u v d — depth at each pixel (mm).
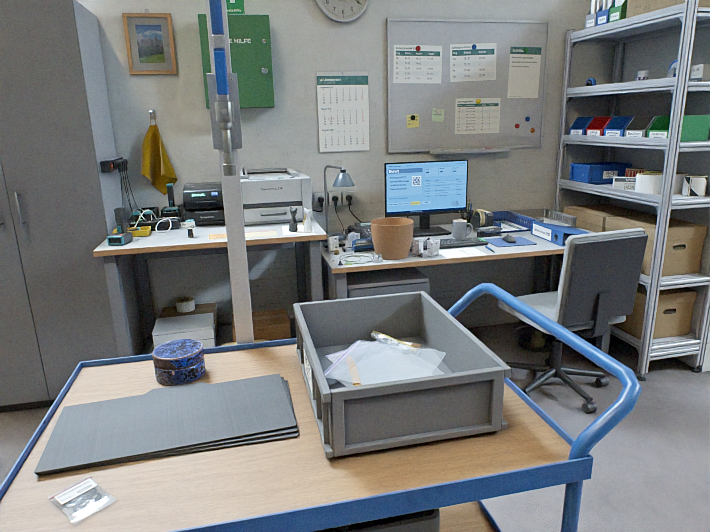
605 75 3306
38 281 2476
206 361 1133
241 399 950
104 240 2494
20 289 2468
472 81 3116
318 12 2845
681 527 1795
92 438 841
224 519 678
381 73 3002
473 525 1115
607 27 2816
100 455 797
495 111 3195
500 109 3199
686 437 2294
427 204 3040
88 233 2470
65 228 2442
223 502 709
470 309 3535
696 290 2859
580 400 2620
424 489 709
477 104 3159
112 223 2602
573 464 757
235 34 2646
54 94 2289
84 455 798
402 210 3017
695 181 2619
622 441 2281
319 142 3019
